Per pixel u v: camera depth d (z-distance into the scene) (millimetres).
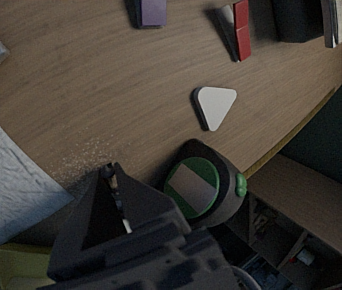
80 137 117
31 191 111
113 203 123
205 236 57
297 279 852
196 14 118
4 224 106
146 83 125
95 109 115
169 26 114
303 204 606
